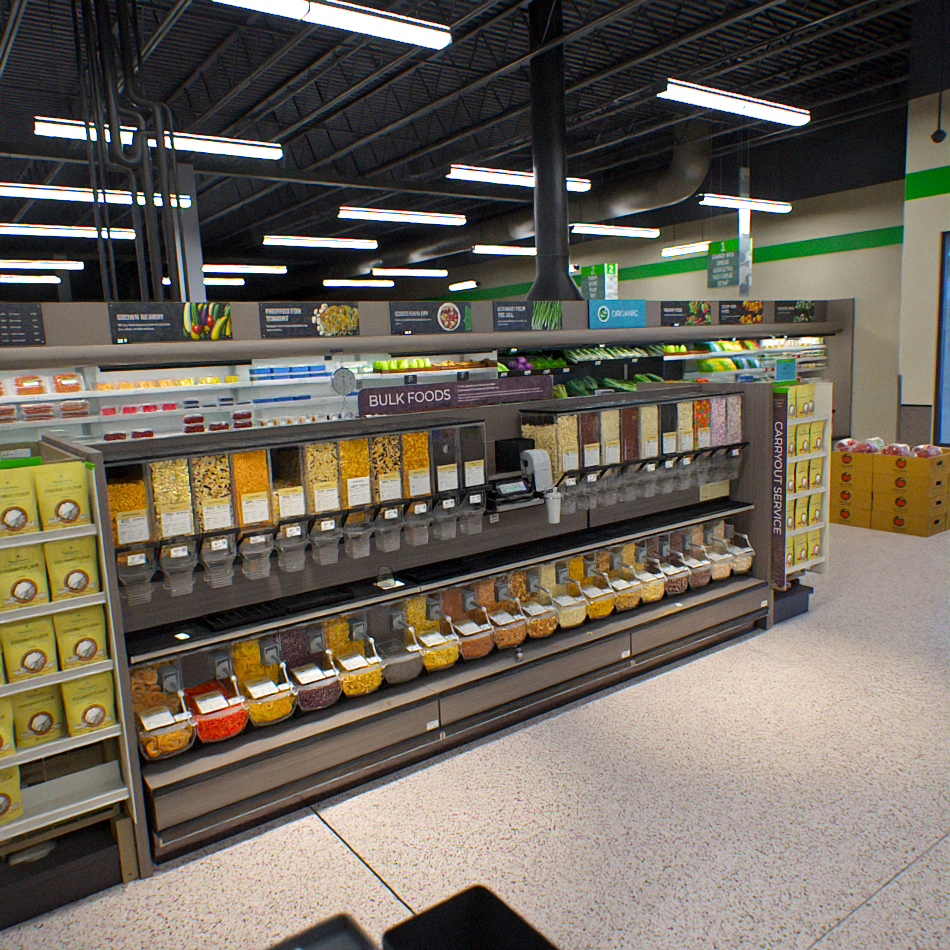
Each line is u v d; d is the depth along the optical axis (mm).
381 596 3411
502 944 1289
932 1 8725
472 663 3831
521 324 8161
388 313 7261
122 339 5780
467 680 3635
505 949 1283
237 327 6466
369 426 3644
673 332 9122
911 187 9142
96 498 2548
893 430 10871
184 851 2980
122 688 2742
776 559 4914
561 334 8144
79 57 6303
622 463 4246
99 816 2793
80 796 2701
